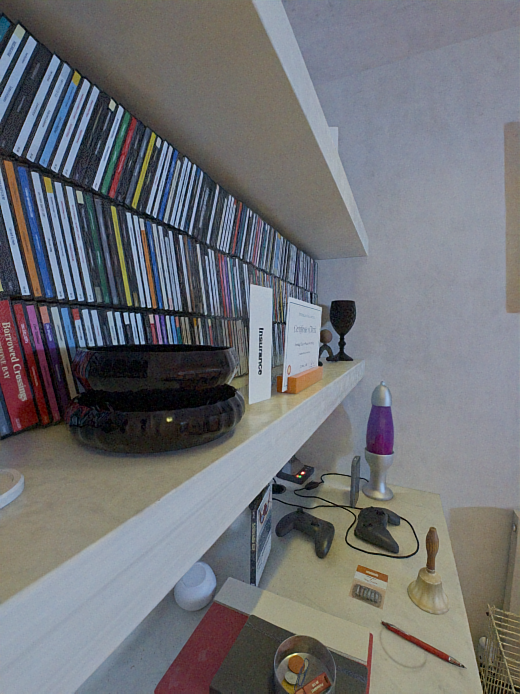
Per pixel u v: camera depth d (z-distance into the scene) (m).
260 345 0.408
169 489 0.180
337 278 1.146
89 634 0.128
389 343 1.075
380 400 0.980
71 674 0.121
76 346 0.309
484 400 0.957
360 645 0.485
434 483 1.029
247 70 0.315
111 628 0.139
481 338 0.954
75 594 0.122
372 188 1.078
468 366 0.973
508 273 0.916
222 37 0.277
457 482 0.998
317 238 0.900
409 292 1.040
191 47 0.288
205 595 0.580
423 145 1.000
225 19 0.260
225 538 0.788
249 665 0.442
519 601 0.869
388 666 0.474
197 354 0.238
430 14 0.856
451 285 0.985
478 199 0.941
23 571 0.114
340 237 0.885
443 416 1.010
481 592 0.975
